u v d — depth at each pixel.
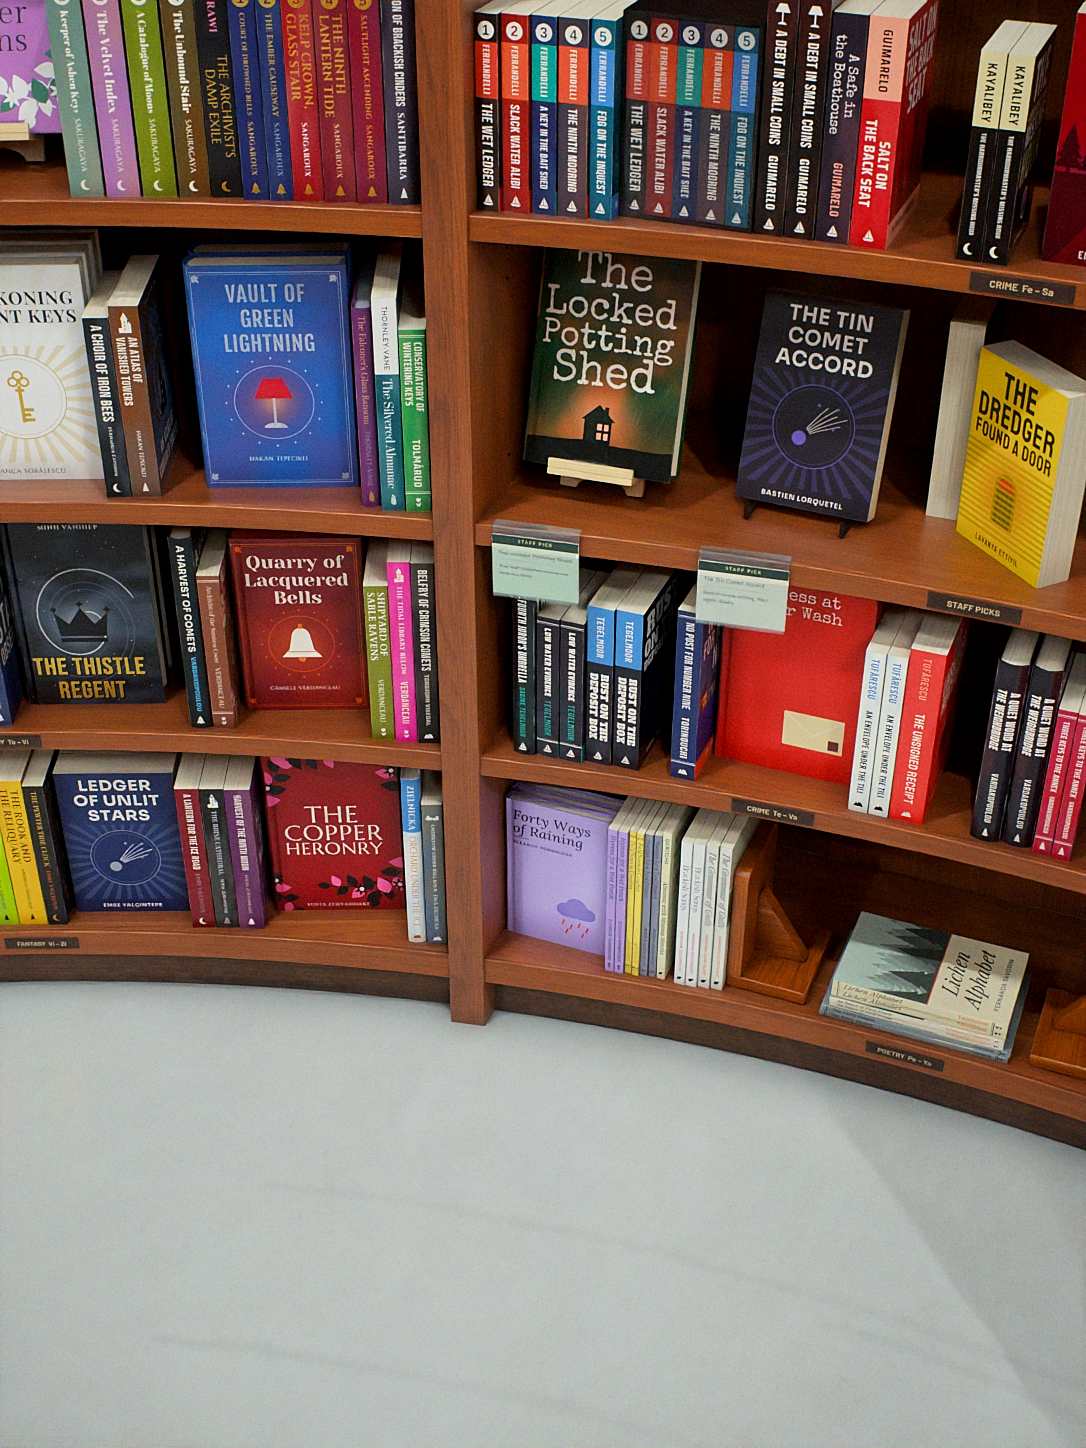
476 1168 2.078
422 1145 2.106
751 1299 1.929
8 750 2.191
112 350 1.838
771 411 1.864
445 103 1.640
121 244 2.071
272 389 1.883
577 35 1.601
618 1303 1.925
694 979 2.163
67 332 1.870
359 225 1.722
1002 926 2.258
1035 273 1.581
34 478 1.962
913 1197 2.042
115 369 1.849
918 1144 2.106
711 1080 2.190
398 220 1.713
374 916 2.274
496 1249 1.983
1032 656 1.812
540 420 1.894
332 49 1.650
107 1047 2.234
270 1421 1.808
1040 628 1.751
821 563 1.813
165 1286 1.942
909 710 1.874
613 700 1.985
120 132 1.711
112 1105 2.156
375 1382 1.845
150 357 1.875
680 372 1.836
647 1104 2.158
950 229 1.671
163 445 1.942
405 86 1.661
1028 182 1.617
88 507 1.921
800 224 1.641
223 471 1.934
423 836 2.139
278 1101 2.162
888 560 1.818
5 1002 2.299
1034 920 2.267
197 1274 1.955
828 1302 1.925
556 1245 1.988
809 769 2.007
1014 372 1.722
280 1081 2.188
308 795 2.185
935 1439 1.790
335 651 2.076
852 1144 2.106
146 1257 1.973
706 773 2.018
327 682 2.099
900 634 1.879
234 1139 2.113
